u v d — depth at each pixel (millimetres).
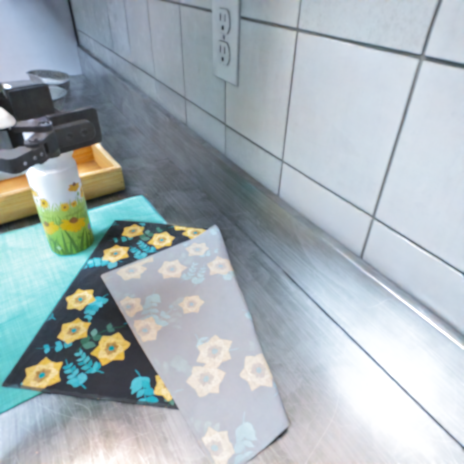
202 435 340
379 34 307
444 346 322
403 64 297
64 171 476
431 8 267
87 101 1130
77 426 346
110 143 878
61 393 370
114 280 497
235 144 569
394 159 329
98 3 992
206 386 377
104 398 366
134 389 374
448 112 277
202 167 667
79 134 305
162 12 662
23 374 384
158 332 429
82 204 521
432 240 320
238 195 575
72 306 460
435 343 329
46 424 347
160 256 538
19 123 284
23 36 1293
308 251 455
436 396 346
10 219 602
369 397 374
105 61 1106
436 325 325
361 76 335
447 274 317
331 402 369
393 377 390
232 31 483
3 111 286
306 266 468
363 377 392
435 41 271
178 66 669
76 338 422
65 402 364
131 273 508
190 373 388
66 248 533
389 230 358
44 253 544
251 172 551
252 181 535
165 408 361
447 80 271
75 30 1381
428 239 323
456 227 298
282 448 333
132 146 867
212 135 630
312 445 336
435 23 267
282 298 480
